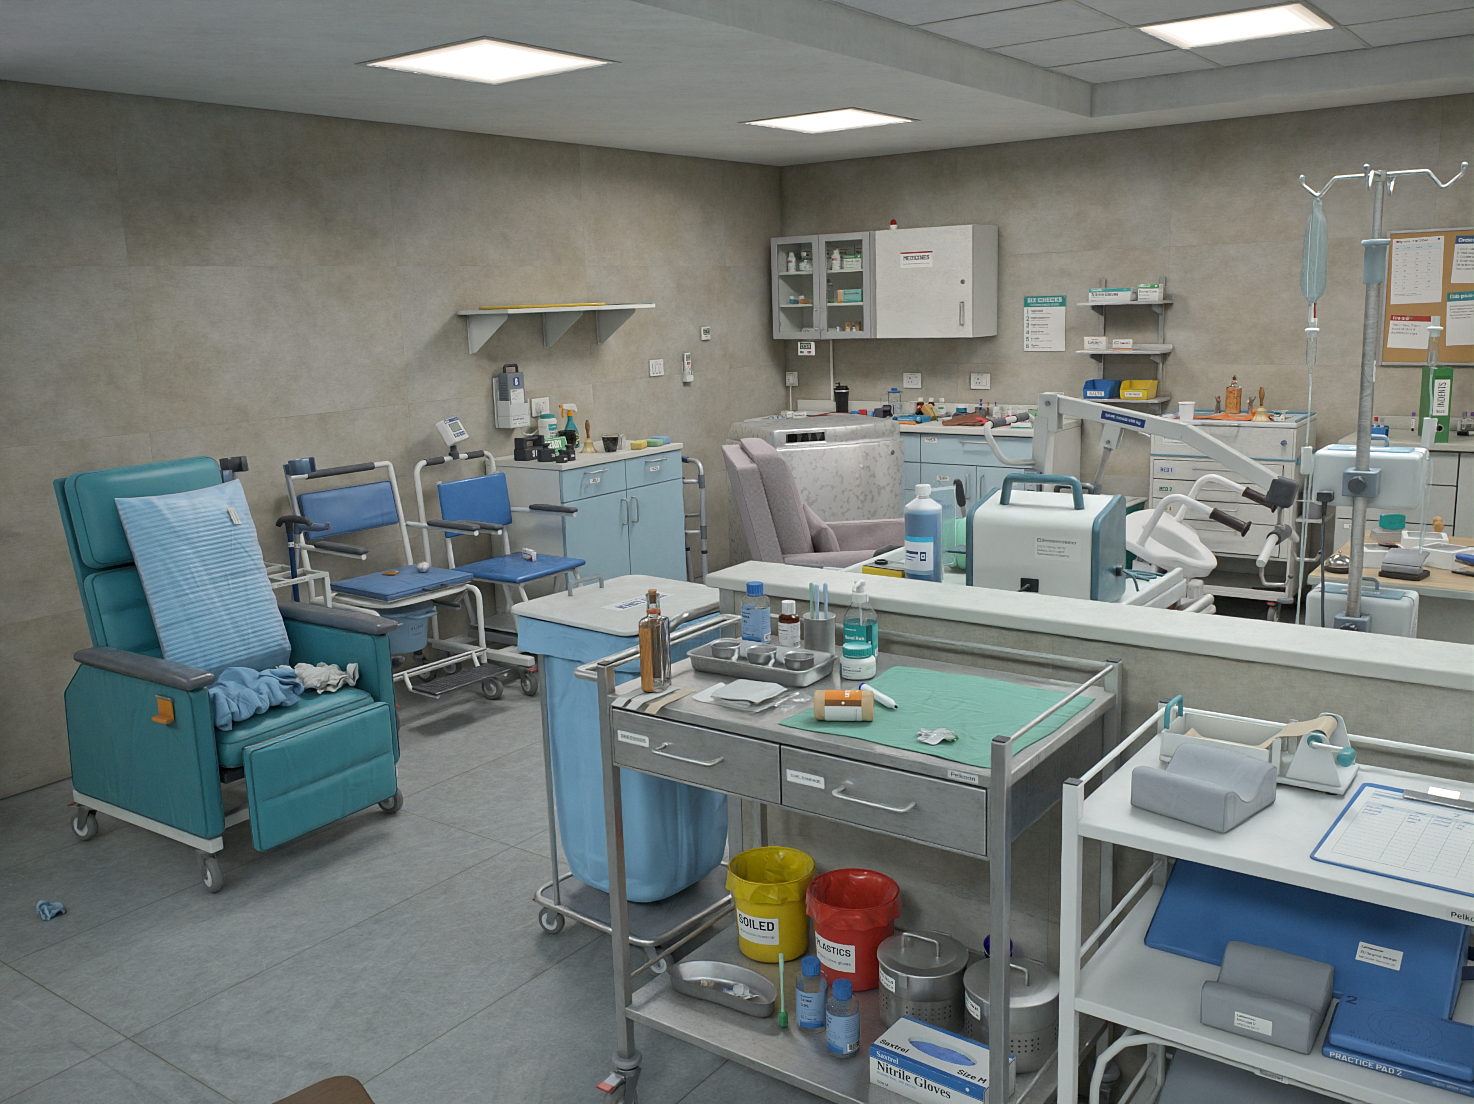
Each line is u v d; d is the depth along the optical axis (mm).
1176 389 6540
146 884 3639
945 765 1927
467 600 5547
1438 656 2057
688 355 7110
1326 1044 1741
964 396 7259
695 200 7083
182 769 3512
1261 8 4372
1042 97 5496
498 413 5991
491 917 3374
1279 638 2191
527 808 4096
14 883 3675
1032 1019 2185
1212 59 5380
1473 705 1999
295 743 3595
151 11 3273
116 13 3281
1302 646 2138
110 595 3823
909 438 6857
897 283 7029
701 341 7237
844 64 4361
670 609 3012
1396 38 5045
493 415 5994
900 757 1971
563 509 5592
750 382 7662
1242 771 1883
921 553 2841
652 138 6180
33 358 4281
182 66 4007
